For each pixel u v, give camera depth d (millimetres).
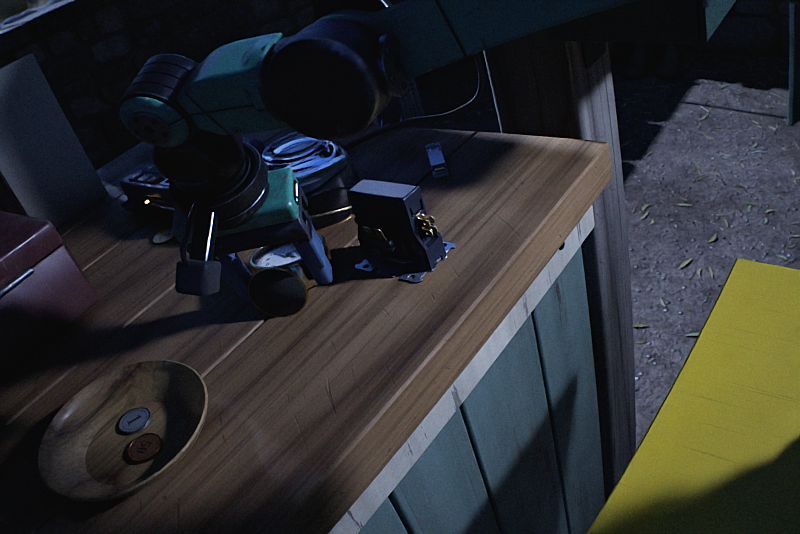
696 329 1564
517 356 591
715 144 2253
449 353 423
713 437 434
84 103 2396
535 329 616
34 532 356
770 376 462
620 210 717
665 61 2824
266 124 310
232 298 513
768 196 1925
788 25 2618
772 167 2049
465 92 2975
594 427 820
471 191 559
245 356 449
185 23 2672
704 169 2136
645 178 2177
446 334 419
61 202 728
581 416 768
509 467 631
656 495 410
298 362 431
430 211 548
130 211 696
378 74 269
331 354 430
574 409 742
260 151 622
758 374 467
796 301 516
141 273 584
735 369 478
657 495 410
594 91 604
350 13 285
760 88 2541
